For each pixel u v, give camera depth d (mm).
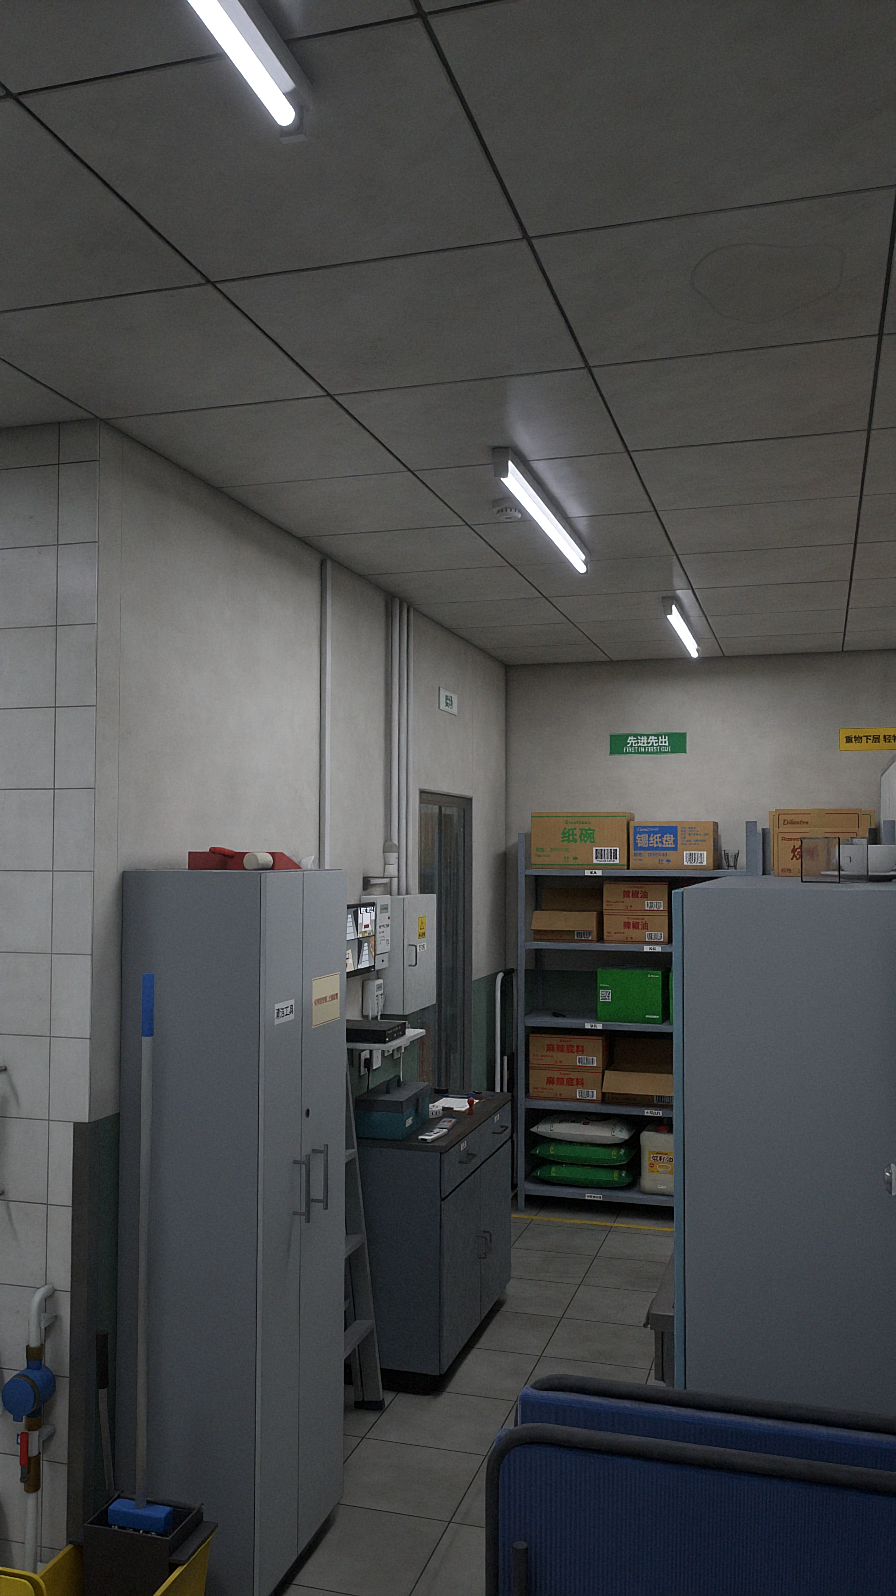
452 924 6380
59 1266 3022
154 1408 3084
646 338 2587
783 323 2513
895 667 6507
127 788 3194
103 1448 2902
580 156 1912
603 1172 6475
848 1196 1719
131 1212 3122
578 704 6978
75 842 3054
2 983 3098
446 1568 3272
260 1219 3022
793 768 6634
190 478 3530
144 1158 2825
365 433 3177
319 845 4421
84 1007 3030
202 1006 3088
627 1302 5199
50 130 1862
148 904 3142
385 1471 3779
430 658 5713
